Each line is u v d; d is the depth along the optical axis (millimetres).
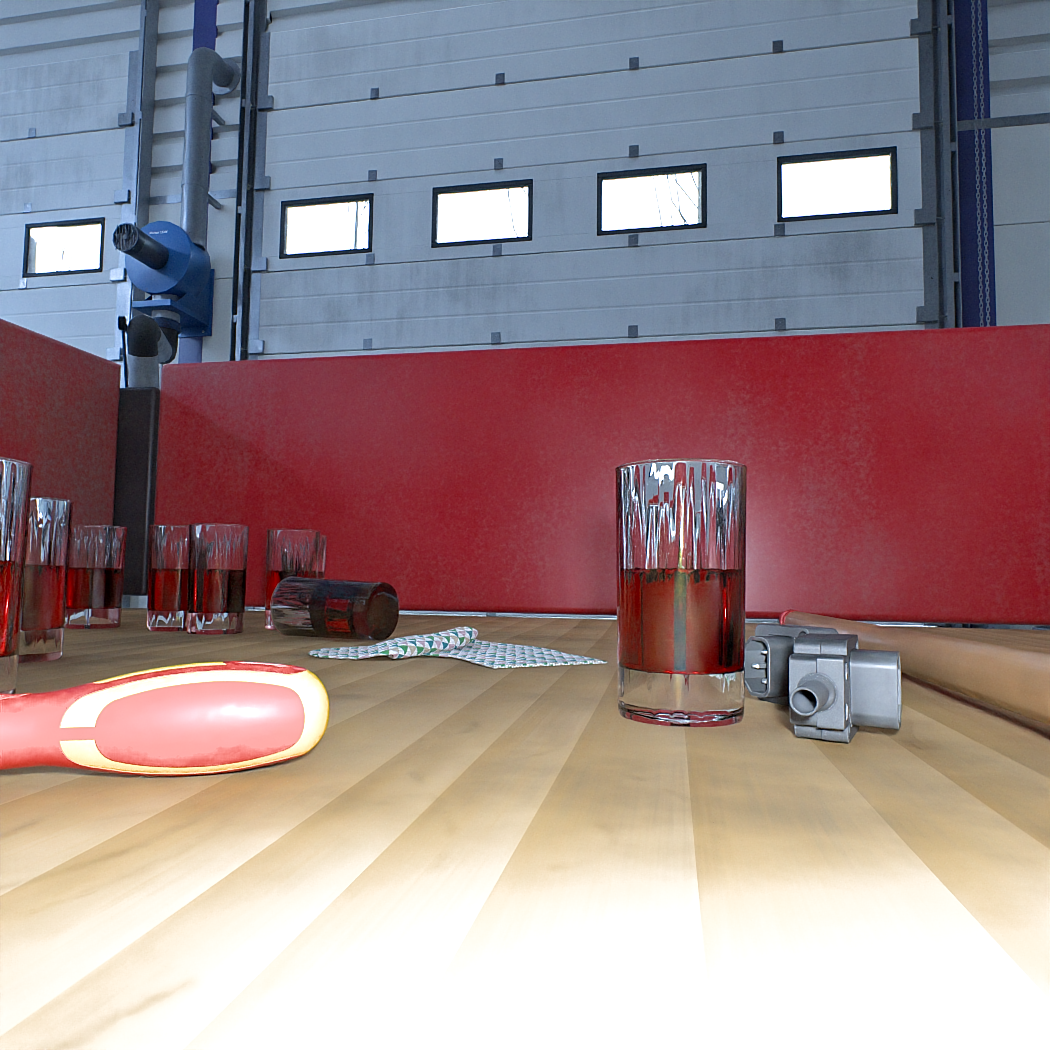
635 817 195
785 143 4540
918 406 1077
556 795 213
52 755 210
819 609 1084
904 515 1071
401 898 144
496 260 4841
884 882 155
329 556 1234
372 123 5076
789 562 1096
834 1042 101
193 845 170
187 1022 103
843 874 159
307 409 1260
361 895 145
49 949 123
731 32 4649
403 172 5008
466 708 352
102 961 119
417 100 5024
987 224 4348
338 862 162
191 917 135
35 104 5619
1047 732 314
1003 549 1043
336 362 1255
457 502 1199
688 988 114
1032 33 4374
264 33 5282
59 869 156
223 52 5411
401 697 381
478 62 4959
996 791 224
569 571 1157
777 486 1107
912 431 1076
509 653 563
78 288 5435
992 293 4317
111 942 125
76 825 183
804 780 233
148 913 136
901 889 151
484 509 1189
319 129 5150
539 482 1175
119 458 1320
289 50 5236
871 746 283
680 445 1138
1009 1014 108
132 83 5465
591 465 1162
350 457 1239
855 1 4518
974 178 4378
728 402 1128
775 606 1096
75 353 1223
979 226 4245
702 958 123
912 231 4366
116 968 117
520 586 1170
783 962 122
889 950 126
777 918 138
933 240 4339
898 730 314
